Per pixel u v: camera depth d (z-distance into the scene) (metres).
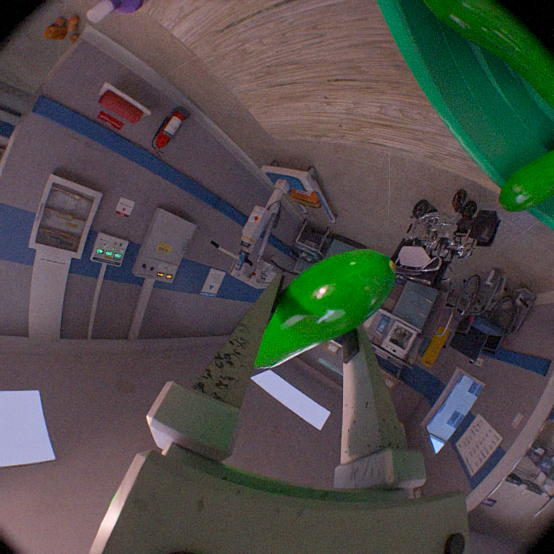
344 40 0.111
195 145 1.668
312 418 2.497
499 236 0.959
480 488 0.605
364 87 0.168
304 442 1.974
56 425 0.751
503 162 0.094
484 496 0.550
